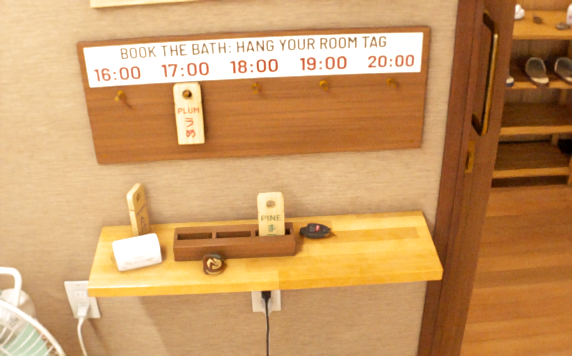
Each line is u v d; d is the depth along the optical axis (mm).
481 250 2771
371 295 1687
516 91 3191
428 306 1709
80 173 1451
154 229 1513
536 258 2714
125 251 1392
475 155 1644
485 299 2526
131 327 1705
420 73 1351
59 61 1309
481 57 1503
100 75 1314
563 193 3097
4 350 1244
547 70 2999
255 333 1737
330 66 1333
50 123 1382
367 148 1439
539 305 2483
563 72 2942
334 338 1763
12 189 1463
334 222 1521
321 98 1370
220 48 1300
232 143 1414
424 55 1330
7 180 1450
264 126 1397
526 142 3349
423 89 1370
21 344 1313
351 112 1390
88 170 1448
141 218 1460
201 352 1765
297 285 1377
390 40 1309
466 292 1889
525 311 2461
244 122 1389
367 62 1332
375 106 1386
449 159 1474
